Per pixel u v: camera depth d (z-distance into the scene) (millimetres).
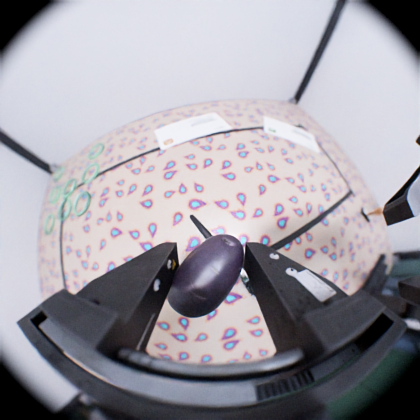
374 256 169
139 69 188
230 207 225
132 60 157
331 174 263
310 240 200
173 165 259
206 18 99
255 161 264
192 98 342
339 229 206
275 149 282
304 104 388
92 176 244
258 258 68
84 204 226
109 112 261
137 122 334
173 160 264
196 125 307
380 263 143
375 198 234
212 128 301
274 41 161
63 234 196
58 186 238
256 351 127
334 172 267
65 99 139
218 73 271
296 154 281
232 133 299
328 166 274
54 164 264
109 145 298
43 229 195
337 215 218
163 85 263
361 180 265
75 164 280
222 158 266
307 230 208
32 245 155
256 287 62
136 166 261
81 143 289
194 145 281
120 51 120
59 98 124
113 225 210
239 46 186
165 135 293
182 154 270
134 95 254
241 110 352
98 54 98
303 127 339
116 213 219
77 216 215
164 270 64
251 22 109
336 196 237
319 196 236
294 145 294
